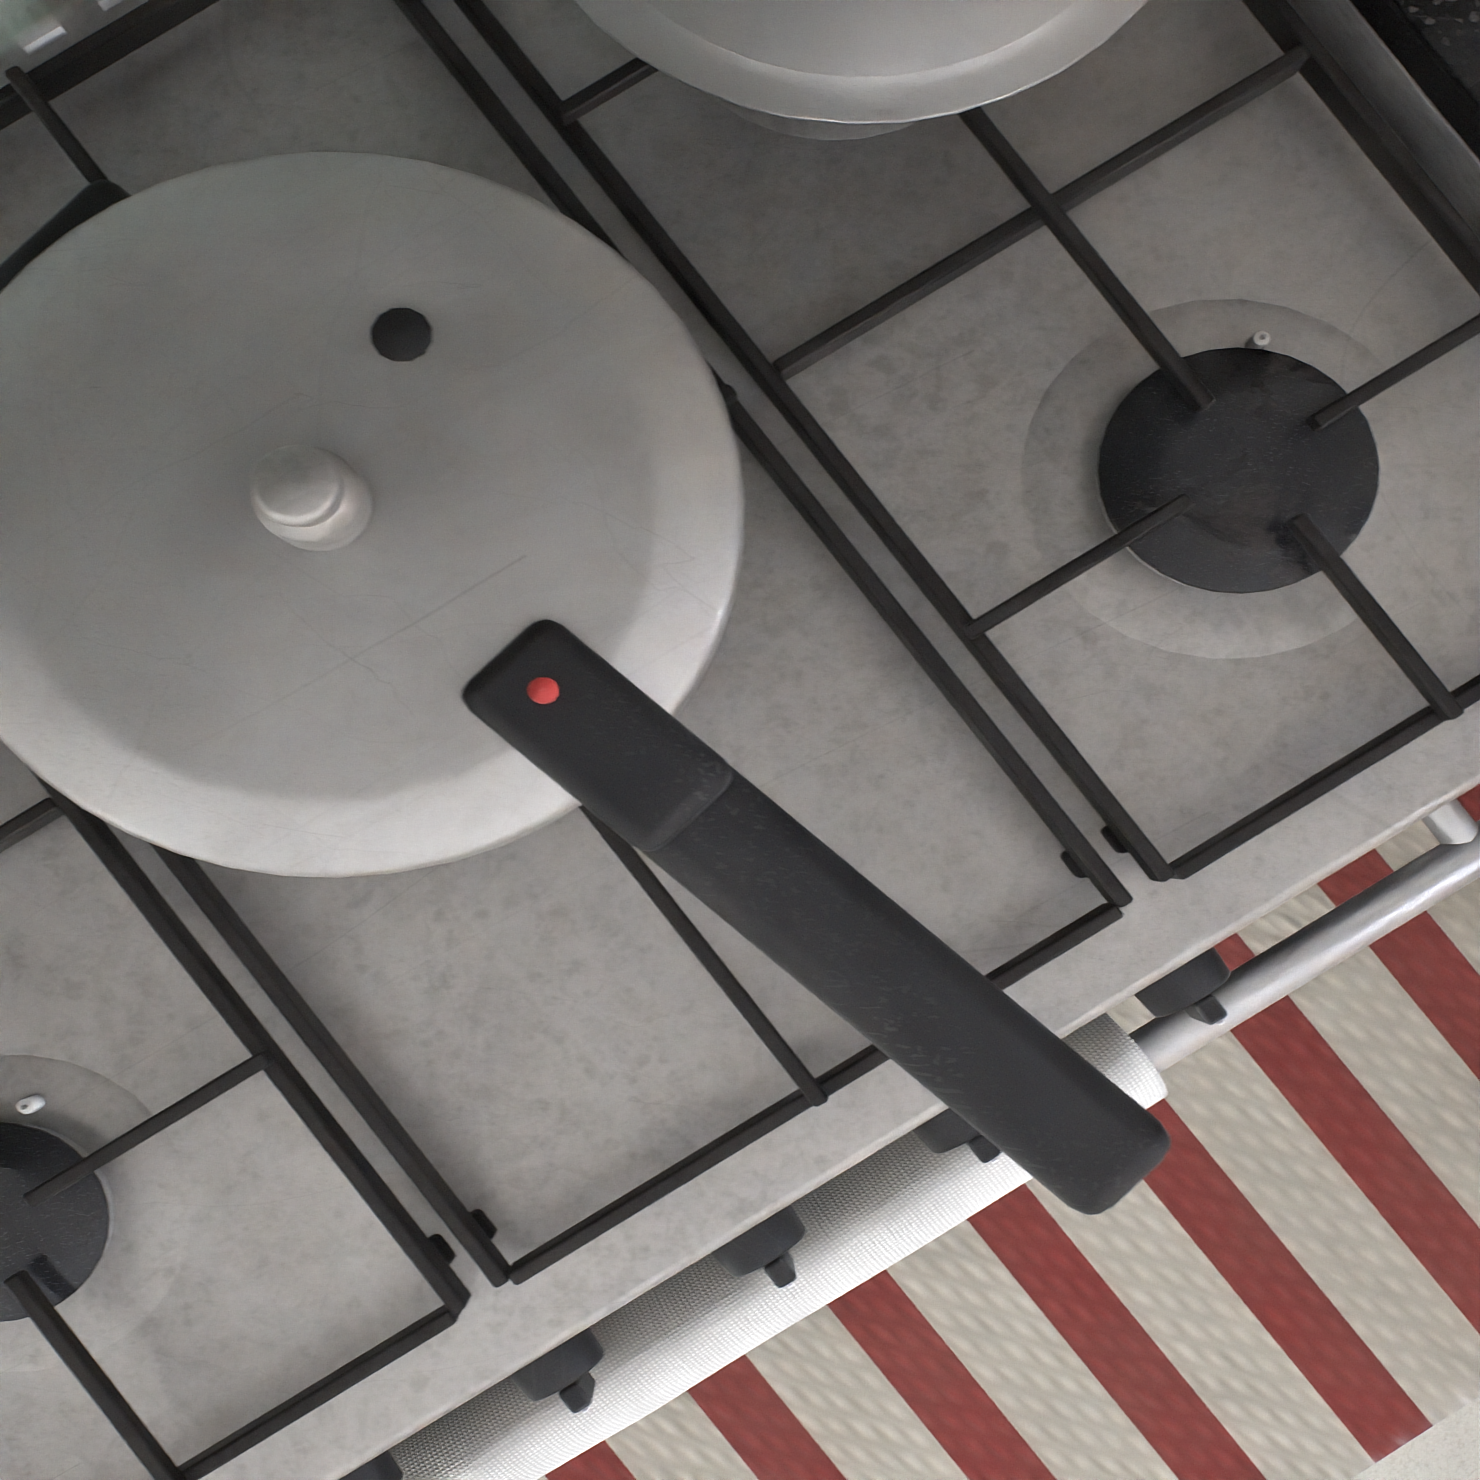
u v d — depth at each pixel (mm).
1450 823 970
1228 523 804
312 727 600
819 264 831
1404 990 1684
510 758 601
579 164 832
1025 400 829
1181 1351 1674
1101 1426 1672
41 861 822
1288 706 825
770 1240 858
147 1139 818
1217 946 1685
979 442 828
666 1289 972
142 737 600
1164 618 825
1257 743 824
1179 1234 1677
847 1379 1673
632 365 605
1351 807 823
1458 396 829
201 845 604
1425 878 967
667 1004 820
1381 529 827
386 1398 815
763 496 827
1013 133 832
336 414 601
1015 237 806
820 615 826
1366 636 826
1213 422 806
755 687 825
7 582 602
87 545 601
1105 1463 1671
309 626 600
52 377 604
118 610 601
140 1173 817
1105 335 829
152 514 601
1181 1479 1670
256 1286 816
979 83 687
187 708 600
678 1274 977
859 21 682
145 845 822
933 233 831
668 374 607
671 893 822
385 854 604
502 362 603
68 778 604
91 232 610
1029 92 833
